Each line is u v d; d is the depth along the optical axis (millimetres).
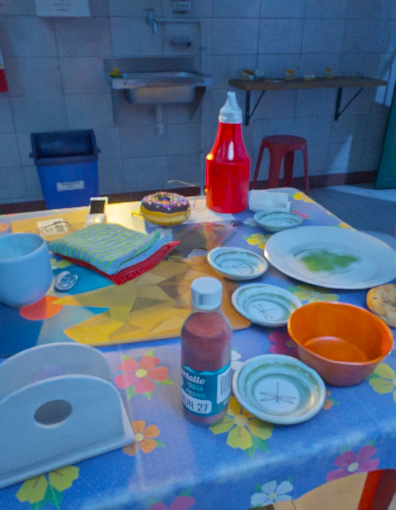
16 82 2460
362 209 2954
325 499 1144
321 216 913
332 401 463
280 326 578
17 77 2450
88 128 2684
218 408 420
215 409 419
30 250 643
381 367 509
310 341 538
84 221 876
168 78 2282
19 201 2767
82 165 2451
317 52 2866
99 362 424
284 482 417
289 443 416
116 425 407
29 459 383
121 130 2743
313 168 3262
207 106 2826
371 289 622
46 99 2543
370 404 459
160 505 381
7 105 2500
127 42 2525
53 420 429
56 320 582
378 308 581
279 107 2967
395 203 3057
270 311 591
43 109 2562
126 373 499
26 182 2725
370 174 3433
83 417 386
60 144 2393
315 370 470
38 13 2231
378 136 3294
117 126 2725
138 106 2705
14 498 367
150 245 711
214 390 406
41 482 380
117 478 383
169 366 509
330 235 800
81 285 660
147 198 855
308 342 536
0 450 366
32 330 563
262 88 2559
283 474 412
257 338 556
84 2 2265
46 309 604
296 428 432
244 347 540
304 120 3063
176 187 3023
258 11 2648
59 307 609
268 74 2841
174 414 447
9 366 386
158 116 2540
